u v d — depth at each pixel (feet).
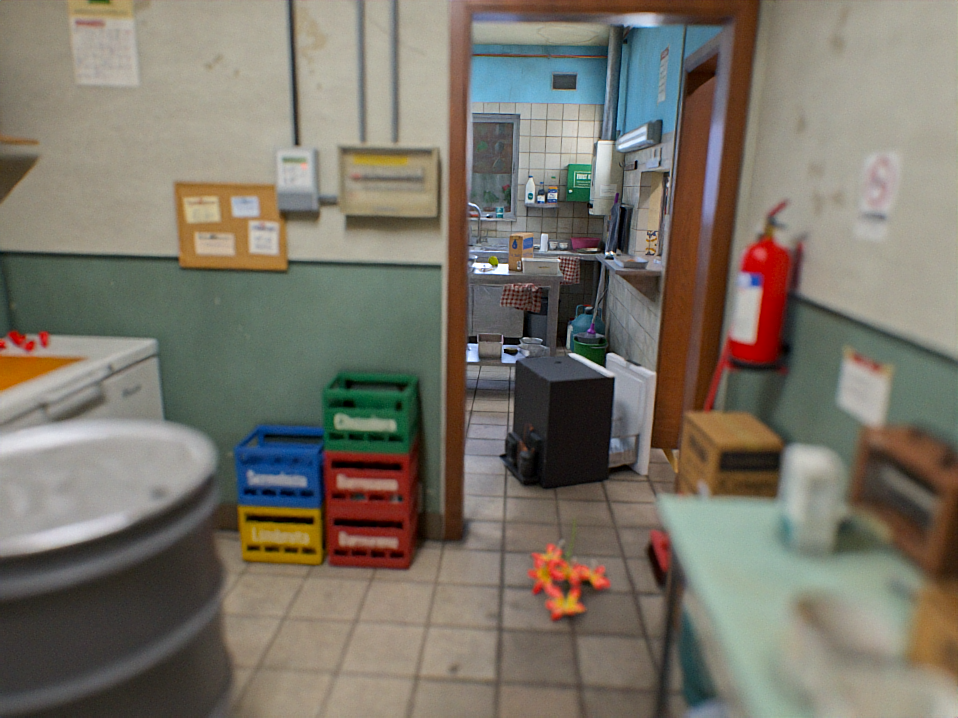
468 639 7.230
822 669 2.489
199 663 4.695
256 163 8.154
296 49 7.806
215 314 8.654
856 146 5.465
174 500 4.242
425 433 8.913
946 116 4.325
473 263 15.692
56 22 7.869
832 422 5.700
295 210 8.076
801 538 3.846
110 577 3.976
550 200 20.612
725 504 4.503
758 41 7.534
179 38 7.843
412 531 8.658
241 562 8.584
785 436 6.658
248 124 8.044
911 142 4.701
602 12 7.530
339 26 7.721
